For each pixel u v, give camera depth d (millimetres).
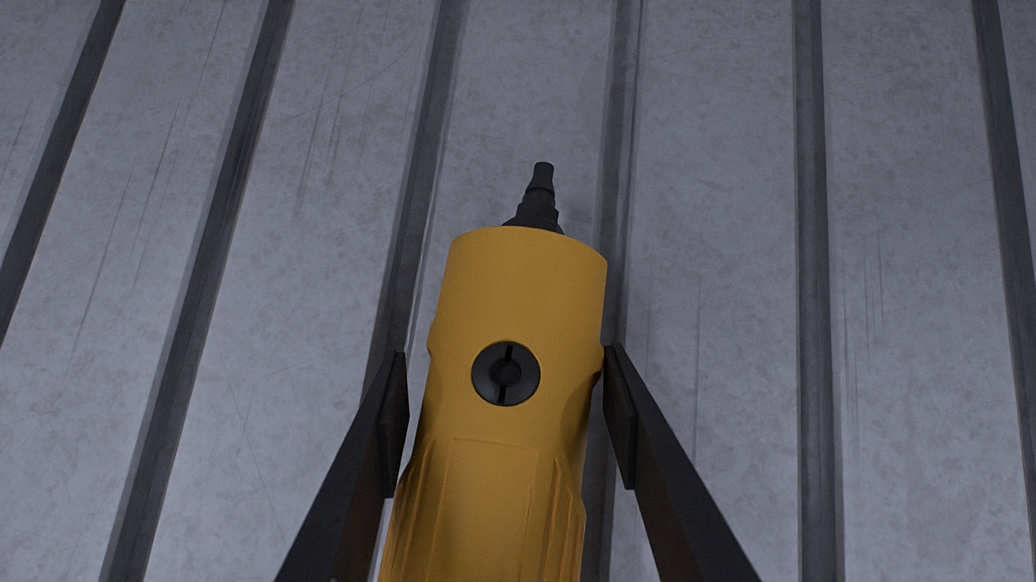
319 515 113
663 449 128
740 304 199
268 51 243
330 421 191
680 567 111
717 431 188
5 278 212
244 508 184
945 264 201
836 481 184
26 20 237
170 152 219
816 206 219
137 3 239
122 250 209
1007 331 195
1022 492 181
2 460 190
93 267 207
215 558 180
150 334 200
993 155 226
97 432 191
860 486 182
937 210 207
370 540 131
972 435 186
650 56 227
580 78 224
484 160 216
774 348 195
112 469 188
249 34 233
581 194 211
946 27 228
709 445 187
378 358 202
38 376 197
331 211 211
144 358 198
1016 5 230
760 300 199
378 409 144
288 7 251
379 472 143
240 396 194
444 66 242
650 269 203
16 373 197
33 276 207
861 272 201
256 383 195
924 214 207
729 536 106
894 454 185
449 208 211
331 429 190
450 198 212
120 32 235
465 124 220
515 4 234
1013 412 187
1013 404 188
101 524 184
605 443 199
